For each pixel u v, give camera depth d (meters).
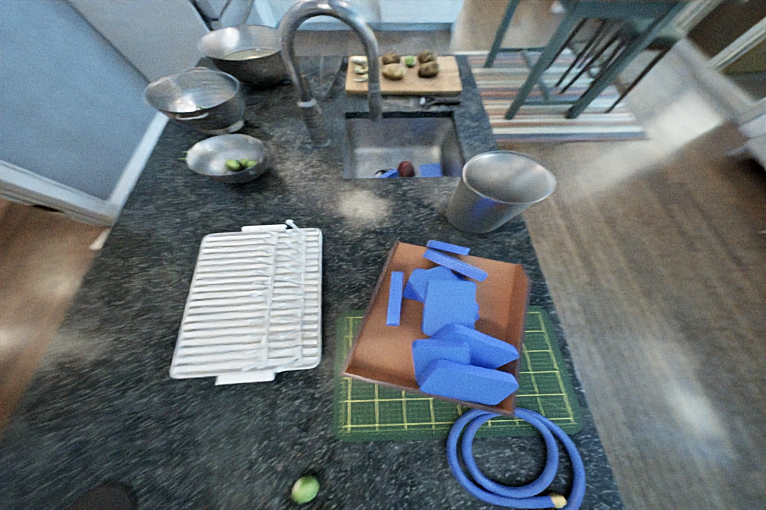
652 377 1.242
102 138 1.471
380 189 0.657
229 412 0.434
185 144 0.728
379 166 0.943
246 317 0.500
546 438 0.406
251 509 0.379
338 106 0.809
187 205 0.631
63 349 0.478
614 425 1.153
